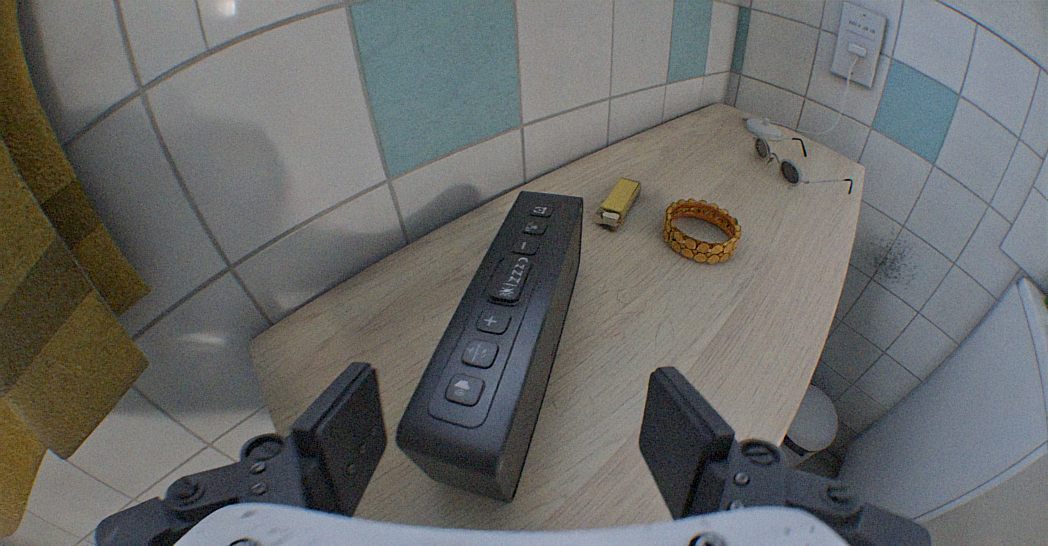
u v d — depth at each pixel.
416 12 0.217
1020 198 0.216
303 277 0.272
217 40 0.135
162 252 0.171
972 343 0.373
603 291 0.272
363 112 0.238
